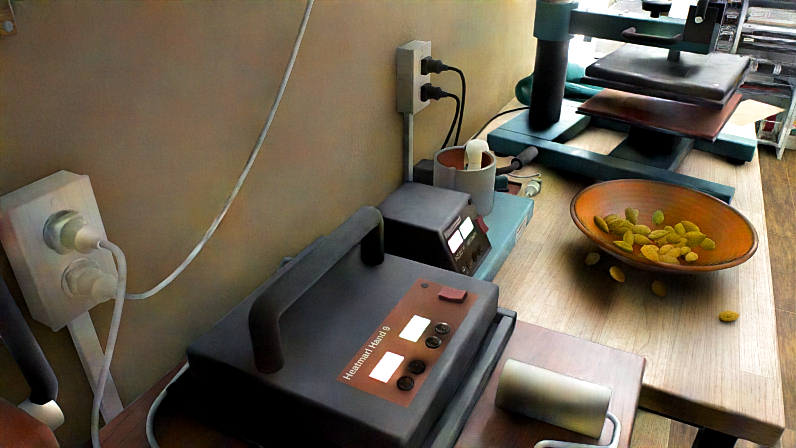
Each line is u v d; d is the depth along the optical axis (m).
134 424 0.545
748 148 1.185
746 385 0.664
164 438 0.531
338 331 0.551
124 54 0.498
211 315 0.685
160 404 0.567
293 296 0.499
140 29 0.506
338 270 0.640
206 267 0.658
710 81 0.977
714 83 0.966
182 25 0.548
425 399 0.477
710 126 1.009
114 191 0.522
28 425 0.291
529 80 1.491
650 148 1.150
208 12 0.573
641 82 1.010
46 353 0.494
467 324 0.560
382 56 0.919
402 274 0.633
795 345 1.872
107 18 0.474
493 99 1.511
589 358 0.623
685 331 0.749
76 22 0.451
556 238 0.954
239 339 0.541
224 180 0.653
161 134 0.556
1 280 0.293
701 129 0.996
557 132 1.238
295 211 0.797
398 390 0.485
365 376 0.499
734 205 1.054
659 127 1.021
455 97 0.983
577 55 2.235
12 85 0.417
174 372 0.606
